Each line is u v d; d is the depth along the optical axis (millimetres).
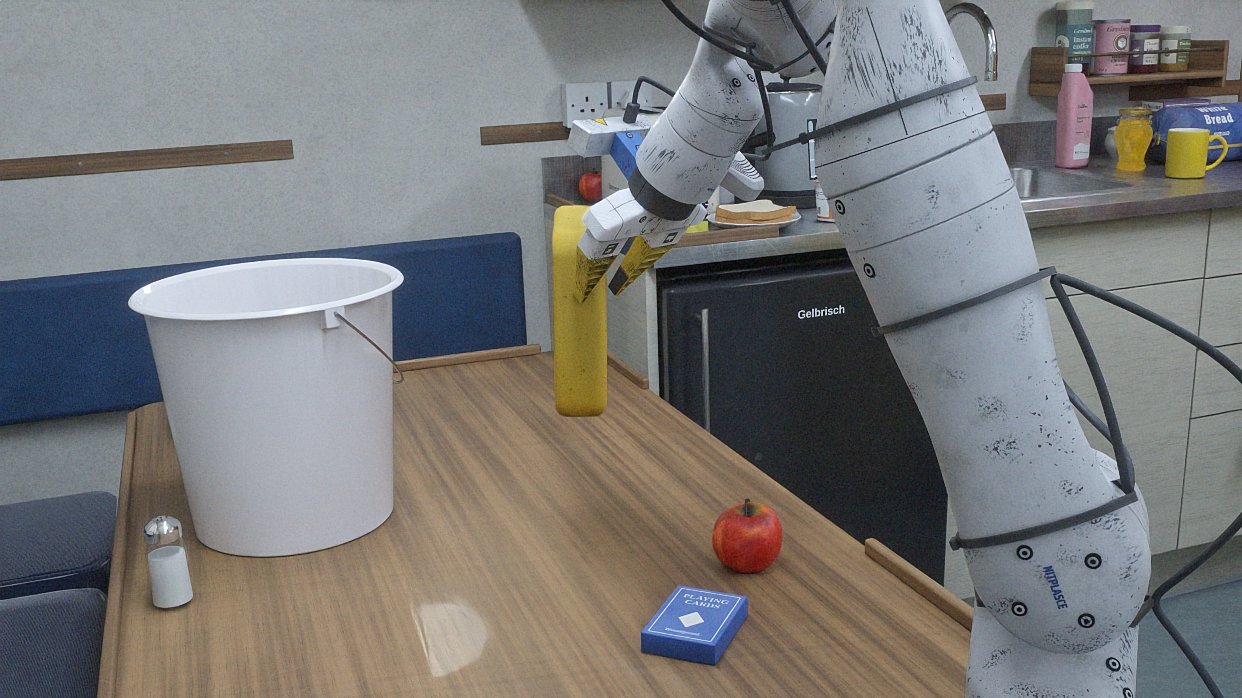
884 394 2064
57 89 2048
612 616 1064
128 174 2121
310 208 2245
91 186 2104
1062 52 2606
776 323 1956
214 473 1186
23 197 2071
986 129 591
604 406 1155
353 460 1217
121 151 2105
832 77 602
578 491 1353
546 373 1816
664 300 1896
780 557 1168
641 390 1714
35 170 2064
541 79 2337
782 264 2008
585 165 2397
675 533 1232
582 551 1198
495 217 2373
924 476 2138
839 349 2010
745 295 1923
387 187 2285
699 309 1901
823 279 1966
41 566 1845
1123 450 592
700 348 1918
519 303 2376
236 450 1168
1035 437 591
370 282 1332
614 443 1503
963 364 594
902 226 586
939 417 611
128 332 2134
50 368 2103
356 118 2234
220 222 2195
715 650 973
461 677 973
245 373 1139
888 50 574
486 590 1123
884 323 621
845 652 989
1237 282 2341
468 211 2351
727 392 1955
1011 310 586
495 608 1087
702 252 1878
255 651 1026
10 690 1489
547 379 1785
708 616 1018
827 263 2035
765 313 1944
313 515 1204
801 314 1968
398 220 2308
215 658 1016
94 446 2214
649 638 994
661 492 1341
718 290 1904
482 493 1357
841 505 2090
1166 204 2179
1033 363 588
